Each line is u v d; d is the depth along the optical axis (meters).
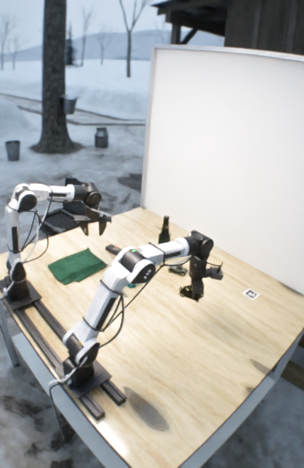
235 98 1.312
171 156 1.701
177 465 0.664
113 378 0.901
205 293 1.301
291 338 1.082
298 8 1.570
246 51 1.183
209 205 1.600
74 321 1.102
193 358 0.993
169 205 1.820
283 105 1.160
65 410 1.286
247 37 1.880
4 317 1.512
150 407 0.820
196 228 1.711
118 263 0.809
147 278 0.798
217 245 1.632
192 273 1.009
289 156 1.207
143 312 1.177
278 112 1.185
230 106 1.343
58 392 1.369
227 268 1.472
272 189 1.309
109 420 0.771
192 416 0.799
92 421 0.763
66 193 1.067
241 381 0.912
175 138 1.643
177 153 1.663
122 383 0.888
